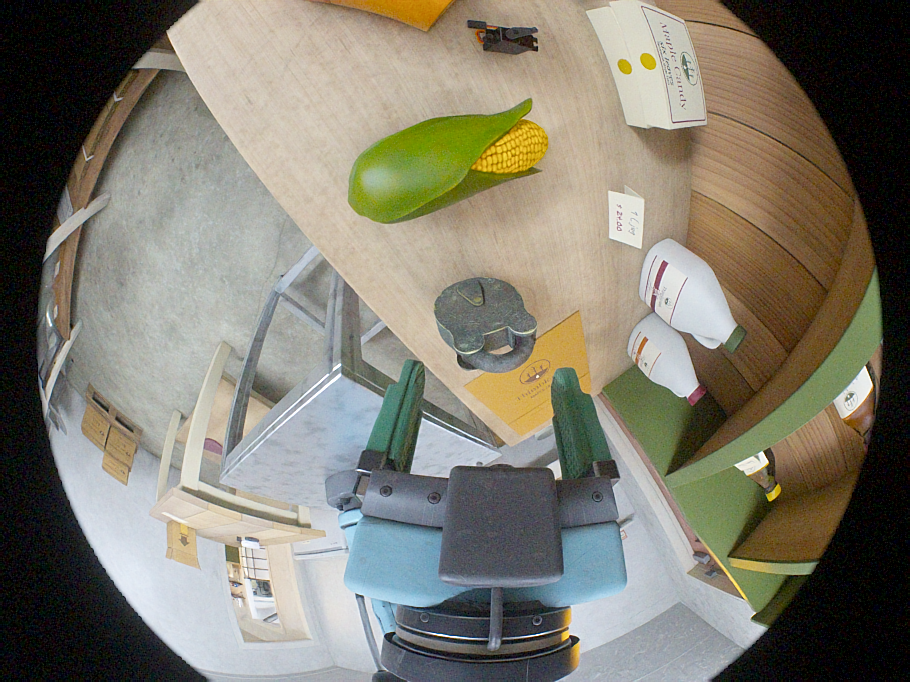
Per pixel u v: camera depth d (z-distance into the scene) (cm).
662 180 23.1
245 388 55.1
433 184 12.7
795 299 13.4
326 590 201.6
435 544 6.7
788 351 16.6
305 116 11.3
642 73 10.4
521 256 25.3
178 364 95.7
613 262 30.1
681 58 7.0
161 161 36.6
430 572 5.9
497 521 5.7
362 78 10.9
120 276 47.7
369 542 6.5
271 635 141.6
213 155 51.6
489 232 22.4
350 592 195.6
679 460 38.5
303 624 150.5
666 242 29.2
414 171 12.1
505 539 5.3
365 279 21.6
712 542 23.3
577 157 19.3
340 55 9.0
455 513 5.9
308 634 138.8
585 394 13.5
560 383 15.2
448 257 22.9
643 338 41.0
